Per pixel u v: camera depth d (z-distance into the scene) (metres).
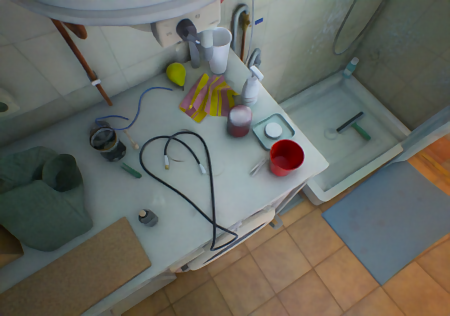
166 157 0.833
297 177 0.813
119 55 0.823
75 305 0.674
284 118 0.876
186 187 0.804
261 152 0.848
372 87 1.792
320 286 1.476
